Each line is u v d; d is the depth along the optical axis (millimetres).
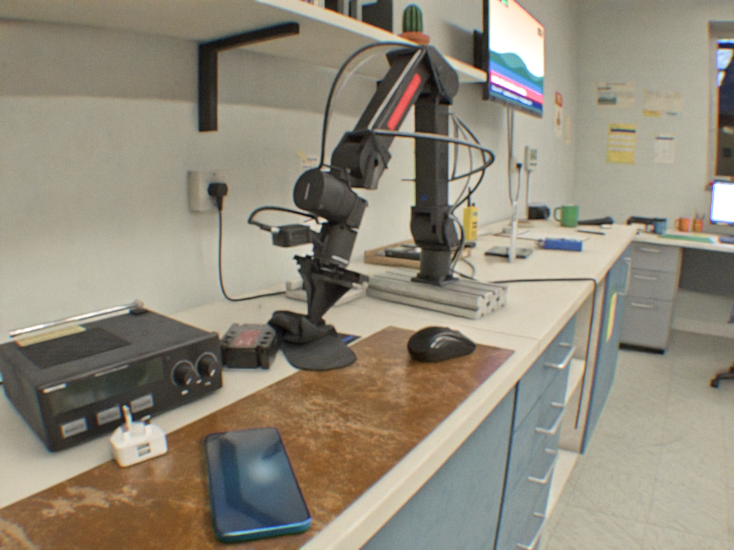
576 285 1152
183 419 542
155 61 842
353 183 758
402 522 509
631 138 3520
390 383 638
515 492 934
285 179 1172
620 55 3434
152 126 862
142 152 854
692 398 2443
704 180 3274
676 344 3250
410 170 1650
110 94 782
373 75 1329
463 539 701
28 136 676
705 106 3165
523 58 1941
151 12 673
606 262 1427
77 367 481
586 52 3571
